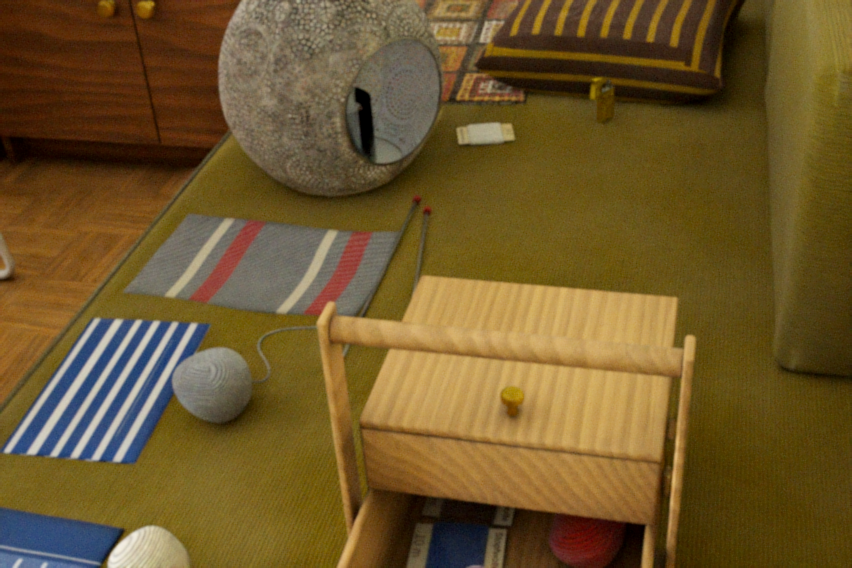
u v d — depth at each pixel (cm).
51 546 86.9
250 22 120.2
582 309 82.8
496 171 133.0
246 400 96.7
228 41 123.3
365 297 112.5
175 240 124.3
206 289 115.7
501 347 66.3
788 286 93.8
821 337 94.3
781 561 81.3
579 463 71.3
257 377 103.3
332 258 119.1
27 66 222.4
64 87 223.1
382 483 76.8
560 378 76.3
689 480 88.7
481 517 85.1
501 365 77.9
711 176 128.8
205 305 113.6
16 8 215.3
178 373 95.7
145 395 101.9
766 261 113.6
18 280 201.7
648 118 142.1
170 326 110.6
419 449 74.1
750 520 84.8
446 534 83.9
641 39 141.2
